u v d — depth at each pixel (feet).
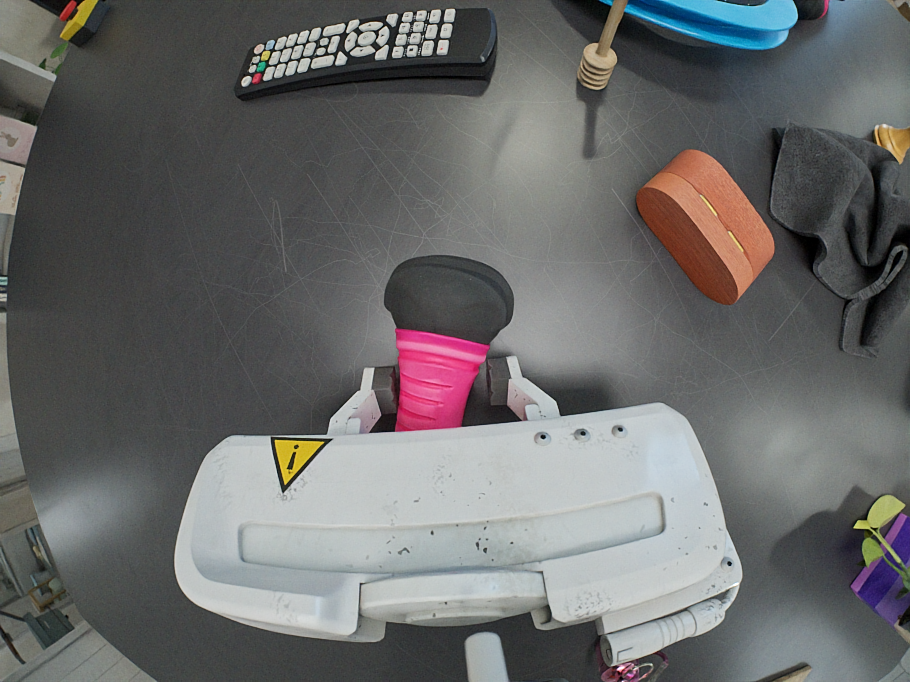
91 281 0.798
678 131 0.572
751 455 0.588
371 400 0.520
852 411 0.536
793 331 0.561
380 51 0.565
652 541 0.289
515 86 0.610
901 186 0.451
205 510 0.321
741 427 0.590
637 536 0.304
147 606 0.888
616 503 0.337
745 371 0.584
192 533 0.289
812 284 0.546
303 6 0.655
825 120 0.496
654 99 0.573
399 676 0.730
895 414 0.503
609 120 0.591
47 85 1.111
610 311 0.616
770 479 0.582
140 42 0.747
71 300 0.825
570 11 0.578
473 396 0.657
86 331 0.813
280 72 0.610
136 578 0.876
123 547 0.868
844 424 0.542
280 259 0.691
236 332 0.716
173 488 0.782
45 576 5.462
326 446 0.407
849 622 0.520
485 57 0.543
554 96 0.602
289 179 0.680
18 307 0.931
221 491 0.351
